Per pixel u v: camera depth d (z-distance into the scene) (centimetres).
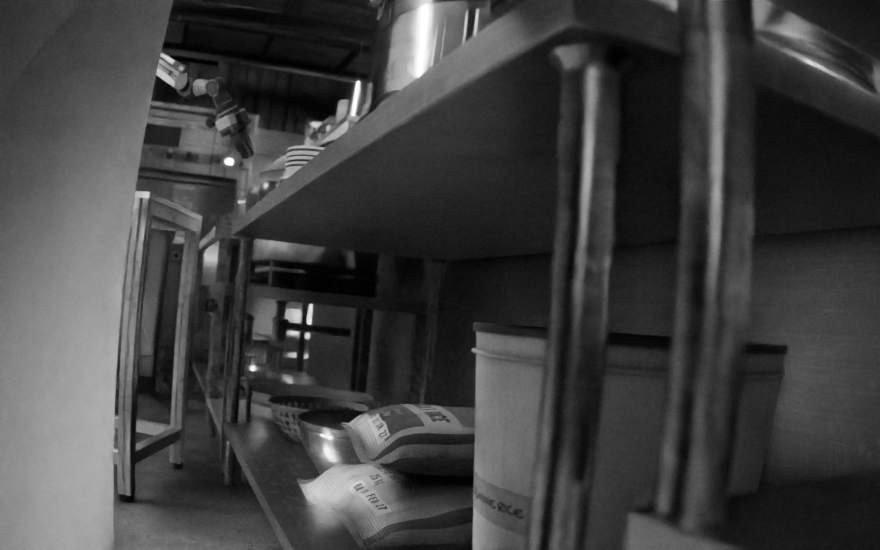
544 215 118.6
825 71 49.9
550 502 42.4
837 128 52.2
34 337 64.5
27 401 63.1
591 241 43.5
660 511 32.4
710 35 33.5
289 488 142.3
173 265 510.7
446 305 242.0
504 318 202.6
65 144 67.6
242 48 847.7
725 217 32.5
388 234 171.5
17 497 60.3
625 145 67.7
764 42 47.0
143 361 349.3
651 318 143.1
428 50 116.6
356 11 719.4
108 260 78.2
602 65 44.0
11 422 60.3
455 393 227.3
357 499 107.7
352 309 349.1
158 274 353.6
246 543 157.2
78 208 71.3
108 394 79.0
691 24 34.1
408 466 105.6
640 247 149.2
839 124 51.1
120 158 78.8
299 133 889.2
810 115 50.4
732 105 32.9
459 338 229.3
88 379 74.7
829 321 100.7
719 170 32.7
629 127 61.3
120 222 80.2
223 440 218.1
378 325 308.1
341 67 885.0
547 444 43.1
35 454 64.0
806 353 104.3
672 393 33.1
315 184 107.2
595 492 63.4
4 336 59.5
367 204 124.0
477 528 74.8
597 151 43.7
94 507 74.8
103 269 77.2
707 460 31.6
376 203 121.9
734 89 33.0
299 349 423.5
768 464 108.0
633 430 62.7
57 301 68.5
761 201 86.7
